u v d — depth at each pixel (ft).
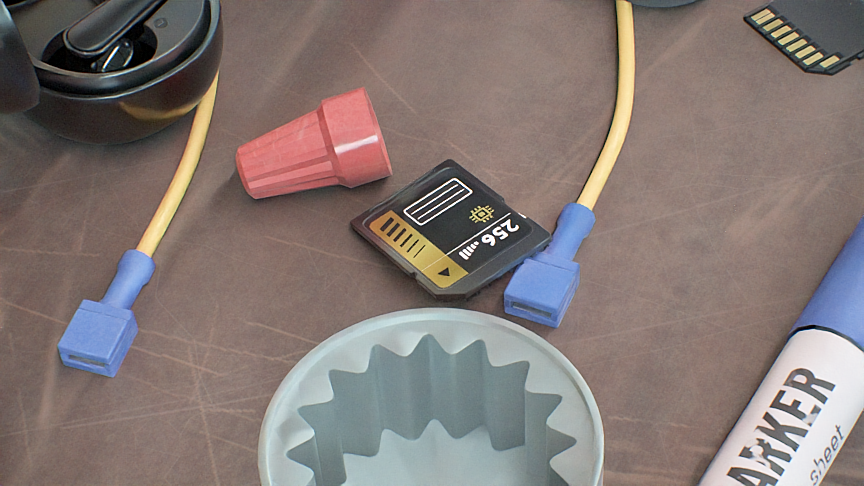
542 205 1.148
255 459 1.033
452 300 1.102
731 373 1.057
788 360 1.000
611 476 1.015
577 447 0.835
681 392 1.050
